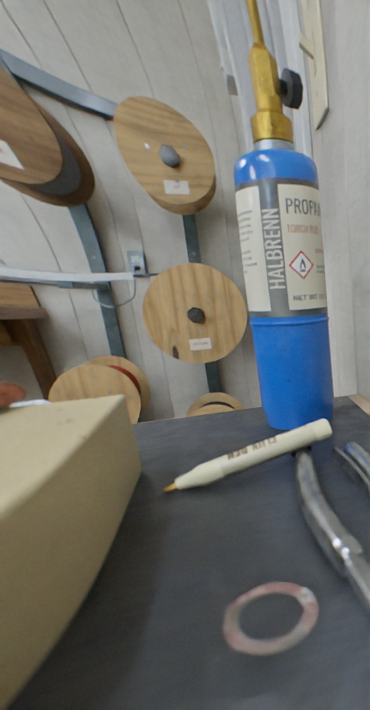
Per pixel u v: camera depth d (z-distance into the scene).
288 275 0.338
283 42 1.323
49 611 0.158
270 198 0.318
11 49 1.711
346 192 0.459
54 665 0.156
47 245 1.816
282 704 0.131
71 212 1.773
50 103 1.741
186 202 1.513
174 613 0.171
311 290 0.351
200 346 1.679
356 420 0.407
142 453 0.348
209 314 1.656
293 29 0.537
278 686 0.137
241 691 0.136
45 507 0.159
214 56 1.834
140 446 0.364
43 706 0.145
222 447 0.354
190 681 0.141
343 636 0.157
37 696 0.149
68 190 1.565
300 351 0.359
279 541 0.219
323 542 0.199
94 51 1.747
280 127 0.321
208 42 1.823
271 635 0.159
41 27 1.718
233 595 0.181
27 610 0.148
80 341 1.945
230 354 2.201
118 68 1.766
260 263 0.336
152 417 2.158
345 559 0.182
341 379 0.606
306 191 0.328
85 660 0.155
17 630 0.145
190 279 1.595
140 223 1.890
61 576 0.165
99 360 1.762
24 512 0.147
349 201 0.452
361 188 0.410
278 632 0.160
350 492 0.267
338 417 0.419
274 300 0.343
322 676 0.141
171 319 1.614
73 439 0.203
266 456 0.288
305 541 0.218
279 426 0.385
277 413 0.378
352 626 0.162
